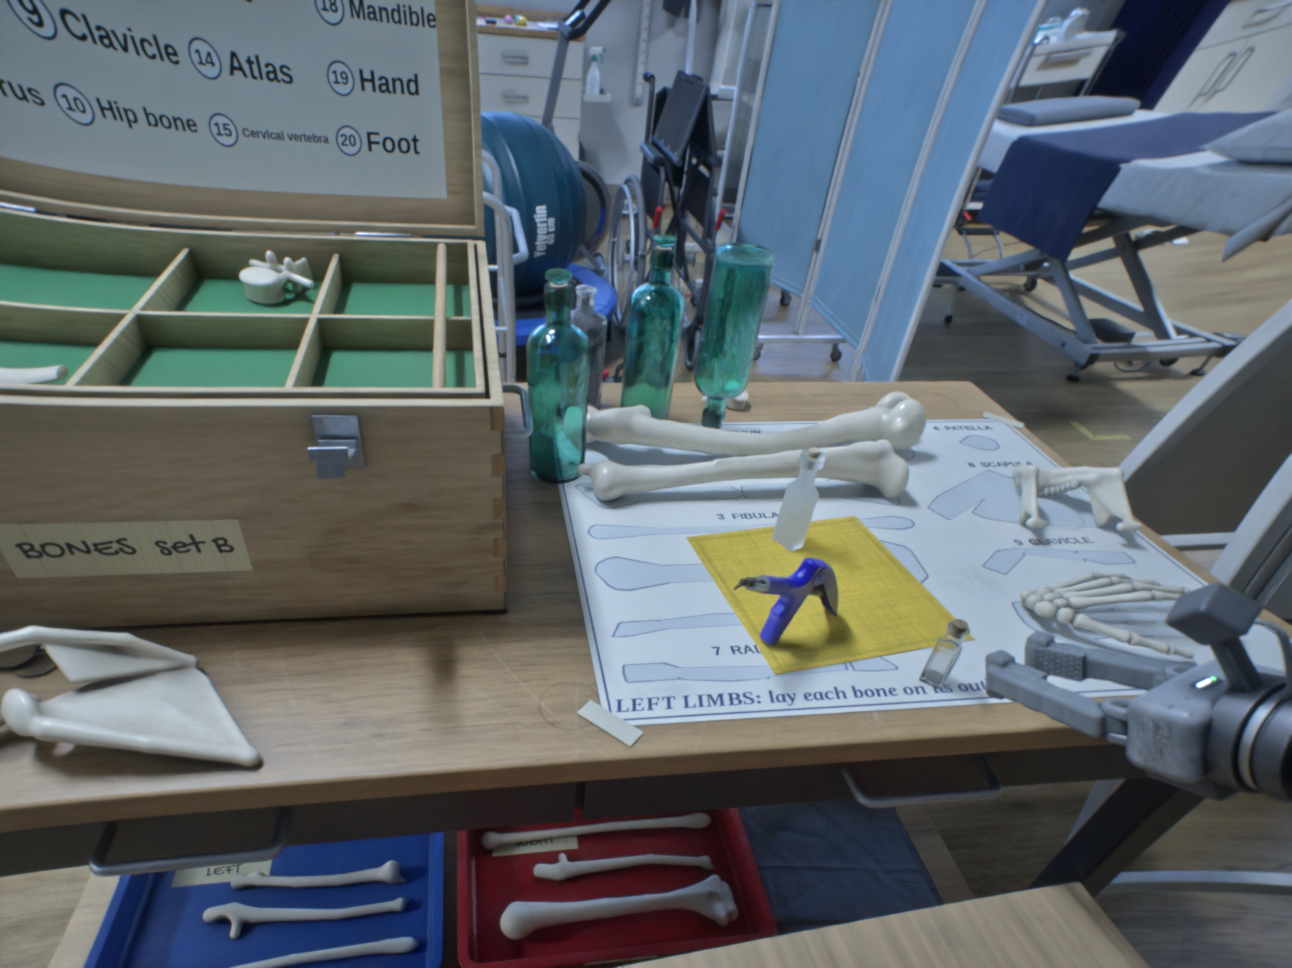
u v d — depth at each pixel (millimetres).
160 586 609
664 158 2669
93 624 625
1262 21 4791
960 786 713
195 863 562
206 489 557
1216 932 1370
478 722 581
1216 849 1494
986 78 1862
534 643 651
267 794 534
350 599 644
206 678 586
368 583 635
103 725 523
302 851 1114
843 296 2764
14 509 548
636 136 4844
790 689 627
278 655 622
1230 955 1343
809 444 919
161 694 556
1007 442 992
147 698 548
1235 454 964
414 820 631
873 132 2539
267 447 542
